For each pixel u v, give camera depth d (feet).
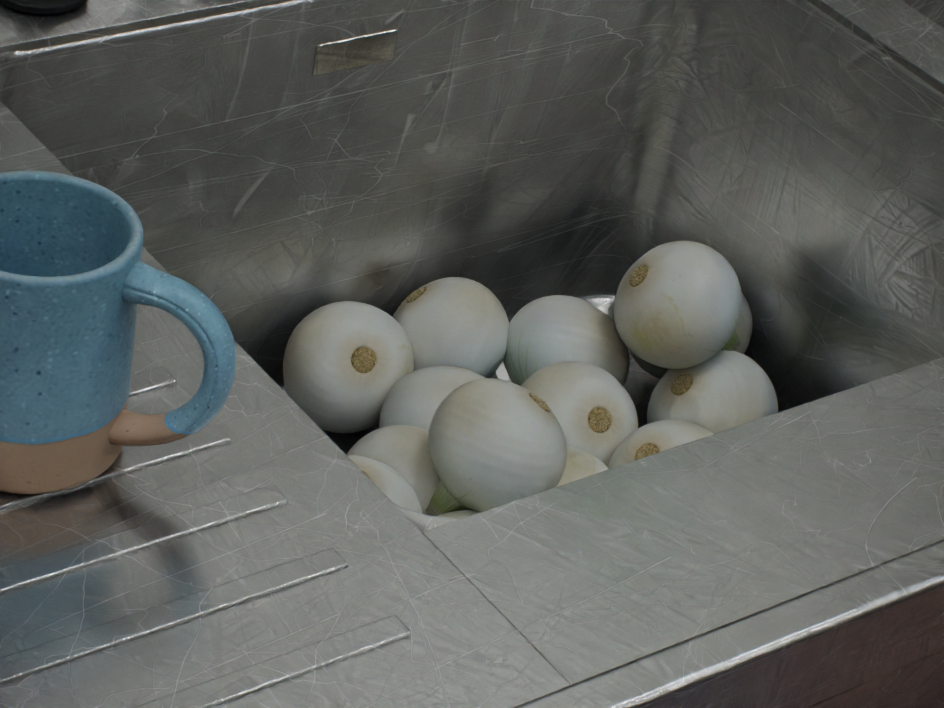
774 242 5.205
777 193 5.161
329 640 3.208
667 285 4.941
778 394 5.312
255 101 4.716
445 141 5.082
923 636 3.547
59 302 3.168
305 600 3.273
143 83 4.532
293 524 3.394
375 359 4.961
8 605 3.181
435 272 5.287
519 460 4.483
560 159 5.322
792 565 3.484
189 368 3.644
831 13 4.918
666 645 3.308
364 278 5.167
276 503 3.416
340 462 3.519
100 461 3.376
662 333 4.949
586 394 4.919
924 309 4.898
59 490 3.354
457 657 3.228
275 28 4.644
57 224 3.384
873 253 4.975
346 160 4.945
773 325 5.271
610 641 3.298
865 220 4.971
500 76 5.071
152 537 3.318
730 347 5.107
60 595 3.210
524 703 3.163
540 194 5.347
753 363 5.090
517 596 3.343
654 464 3.625
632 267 5.047
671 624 3.344
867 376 5.076
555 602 3.345
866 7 4.937
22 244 3.397
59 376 3.237
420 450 4.671
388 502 3.463
